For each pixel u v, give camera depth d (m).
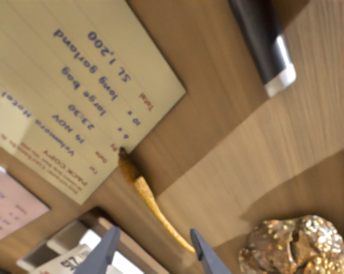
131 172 0.135
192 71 0.108
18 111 0.120
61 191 0.157
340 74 0.109
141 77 0.109
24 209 0.166
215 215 0.171
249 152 0.136
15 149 0.135
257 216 0.171
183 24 0.097
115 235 0.103
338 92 0.114
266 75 0.099
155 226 0.179
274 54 0.092
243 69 0.108
